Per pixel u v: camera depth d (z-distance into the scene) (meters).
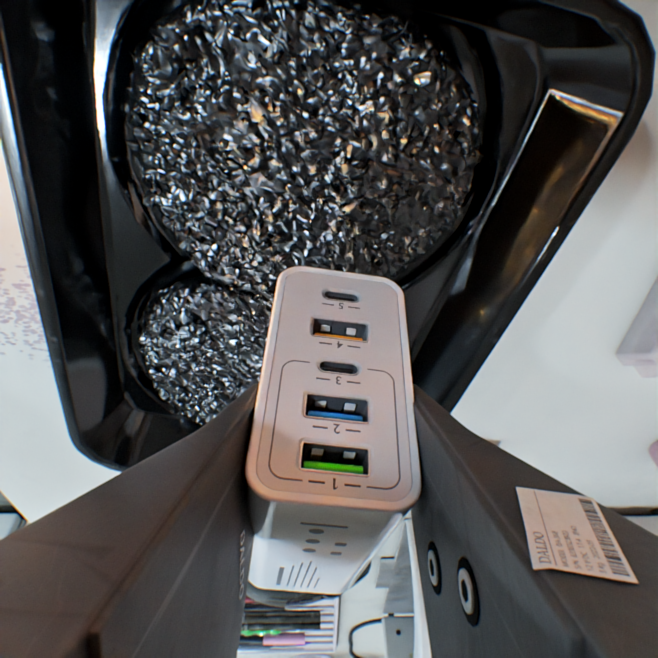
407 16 0.132
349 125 0.139
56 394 0.239
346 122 0.138
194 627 0.060
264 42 0.123
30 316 0.204
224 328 0.193
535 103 0.143
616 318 0.211
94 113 0.142
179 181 0.148
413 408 0.093
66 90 0.129
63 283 0.159
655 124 0.153
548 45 0.130
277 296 0.108
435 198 0.155
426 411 0.087
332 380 0.095
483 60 0.139
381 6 0.130
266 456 0.082
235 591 0.079
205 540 0.064
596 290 0.200
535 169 0.147
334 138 0.141
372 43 0.124
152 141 0.140
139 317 0.204
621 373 0.236
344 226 0.162
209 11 0.119
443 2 0.118
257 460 0.081
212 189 0.151
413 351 0.214
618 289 0.199
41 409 0.247
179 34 0.122
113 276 0.183
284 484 0.079
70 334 0.173
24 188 0.130
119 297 0.190
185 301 0.181
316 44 0.123
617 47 0.111
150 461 0.067
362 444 0.086
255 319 0.189
